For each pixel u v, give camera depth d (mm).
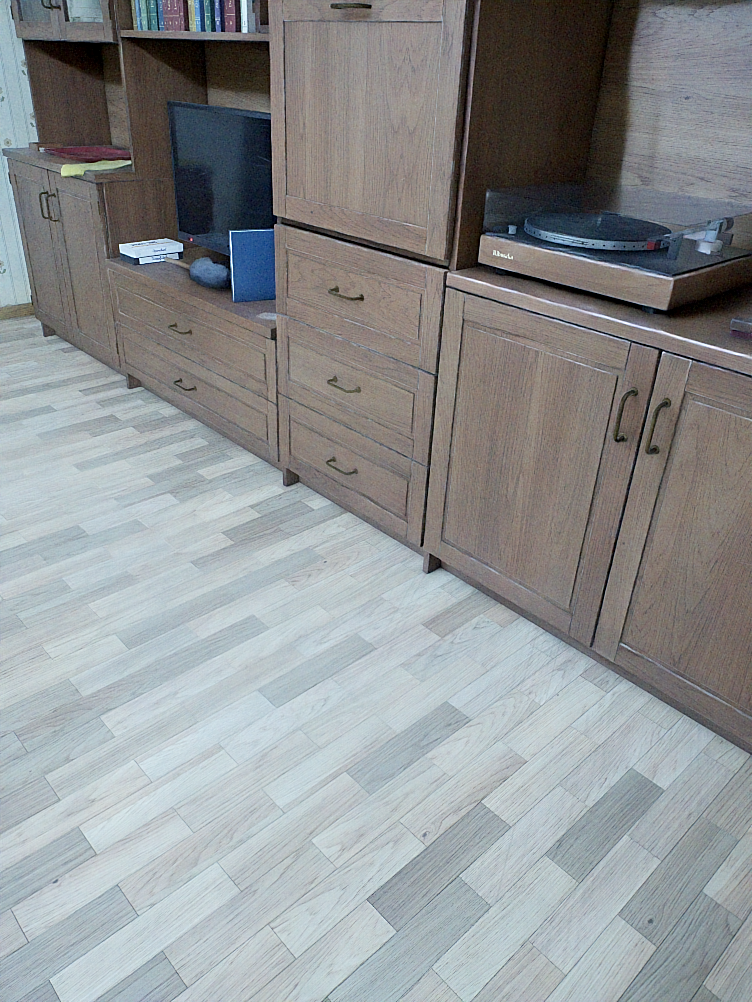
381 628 1799
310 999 1087
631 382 1365
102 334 2958
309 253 1902
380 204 1678
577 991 1111
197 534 2115
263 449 2355
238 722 1529
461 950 1155
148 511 2209
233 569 1979
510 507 1677
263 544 2086
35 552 2008
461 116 1465
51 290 3193
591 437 1465
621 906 1227
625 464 1428
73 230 2855
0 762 1420
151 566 1976
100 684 1604
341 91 1657
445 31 1415
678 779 1451
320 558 2039
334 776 1424
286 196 1894
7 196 3479
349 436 2017
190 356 2505
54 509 2197
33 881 1222
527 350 1511
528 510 1641
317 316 1957
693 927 1201
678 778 1453
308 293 1956
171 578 1935
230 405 2419
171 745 1472
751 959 1162
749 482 1266
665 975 1136
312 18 1645
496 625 1826
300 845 1297
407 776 1431
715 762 1491
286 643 1740
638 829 1352
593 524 1526
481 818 1358
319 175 1791
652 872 1282
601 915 1212
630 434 1400
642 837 1338
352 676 1656
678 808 1394
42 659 1662
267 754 1462
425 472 1843
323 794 1389
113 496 2274
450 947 1159
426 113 1511
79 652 1686
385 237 1692
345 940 1161
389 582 1958
